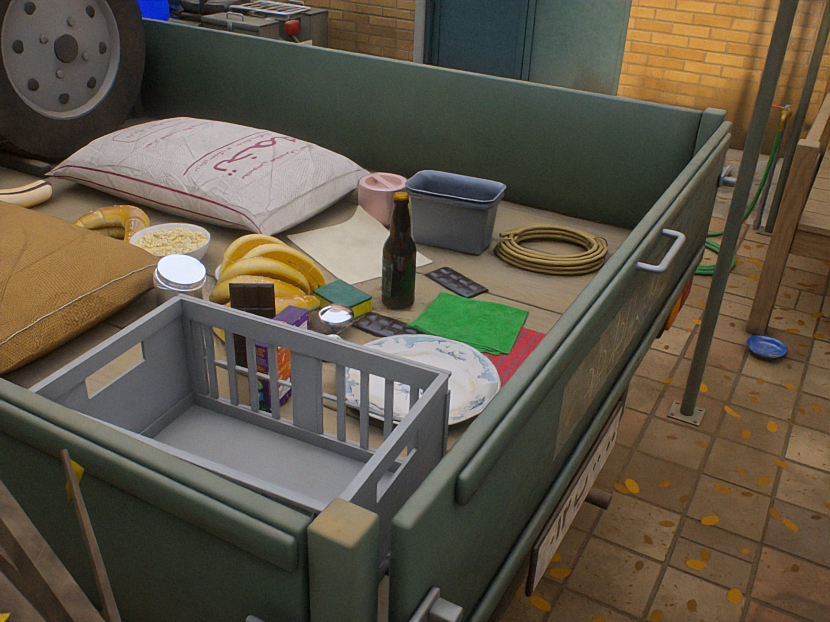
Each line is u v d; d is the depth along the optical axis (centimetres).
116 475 73.1
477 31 574.5
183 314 121.7
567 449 113.1
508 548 98.2
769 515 221.7
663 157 187.0
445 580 78.7
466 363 141.4
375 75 214.9
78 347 144.3
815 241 281.8
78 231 155.1
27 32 203.4
